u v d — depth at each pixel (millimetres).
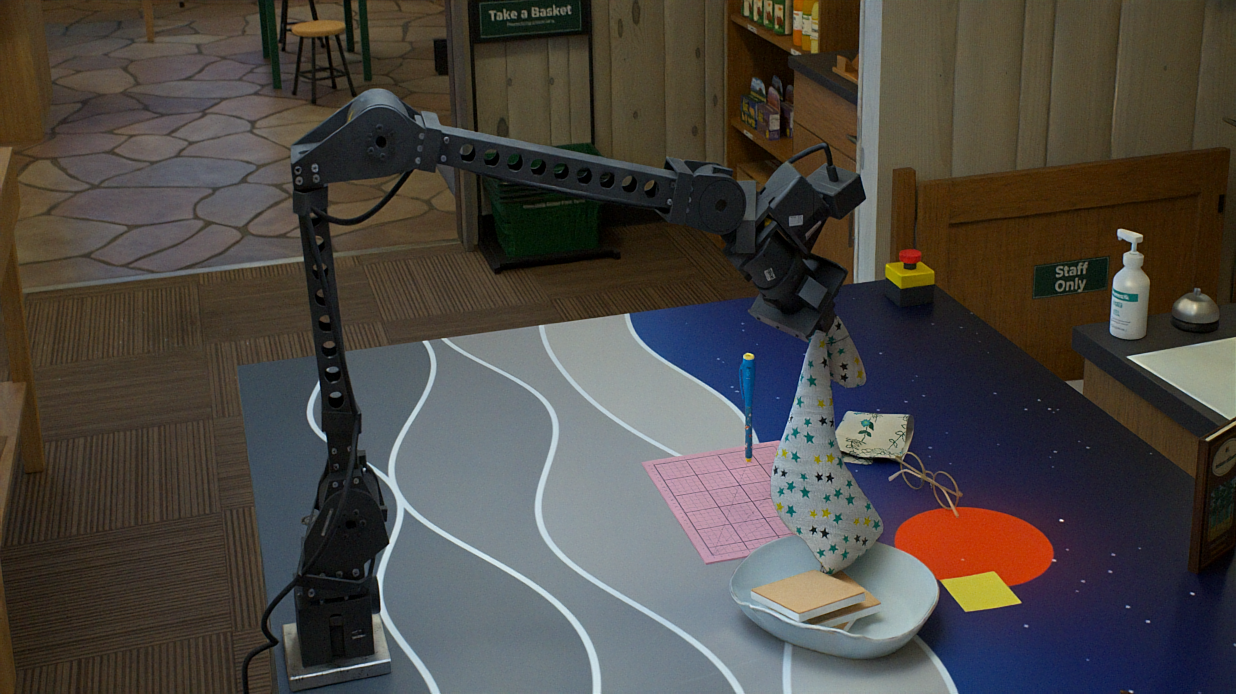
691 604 2010
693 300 5677
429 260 6136
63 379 5163
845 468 1991
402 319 5574
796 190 1845
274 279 5979
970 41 3665
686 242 6260
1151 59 3813
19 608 3893
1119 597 2007
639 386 2630
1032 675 1856
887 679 1853
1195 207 3875
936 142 3711
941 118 3697
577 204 6014
